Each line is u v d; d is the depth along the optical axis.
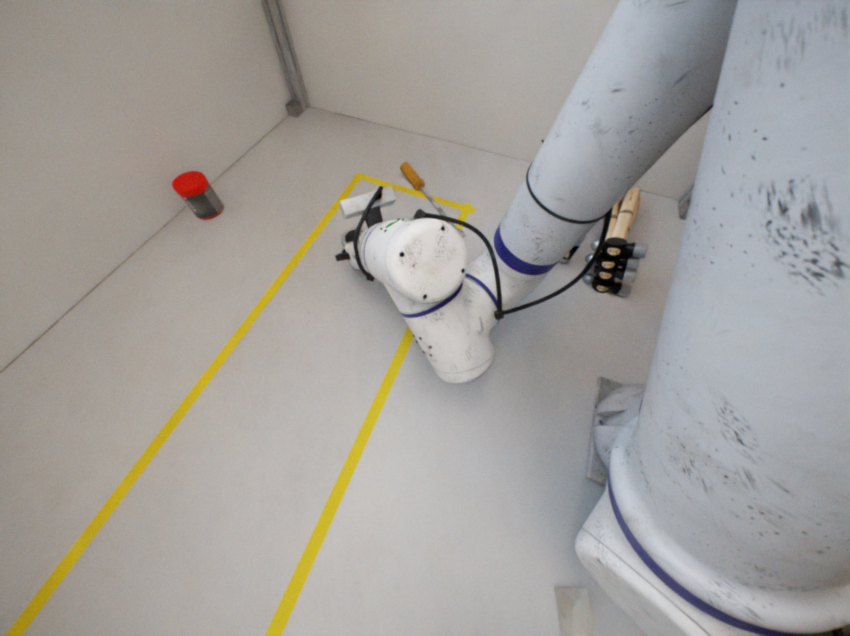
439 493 0.533
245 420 0.586
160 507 0.515
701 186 0.122
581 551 0.339
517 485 0.541
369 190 0.912
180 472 0.541
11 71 0.514
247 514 0.512
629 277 0.687
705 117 0.745
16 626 0.440
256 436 0.572
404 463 0.555
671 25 0.191
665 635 0.294
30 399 0.597
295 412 0.595
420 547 0.495
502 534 0.506
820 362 0.099
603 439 0.542
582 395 0.622
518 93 0.852
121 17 0.617
